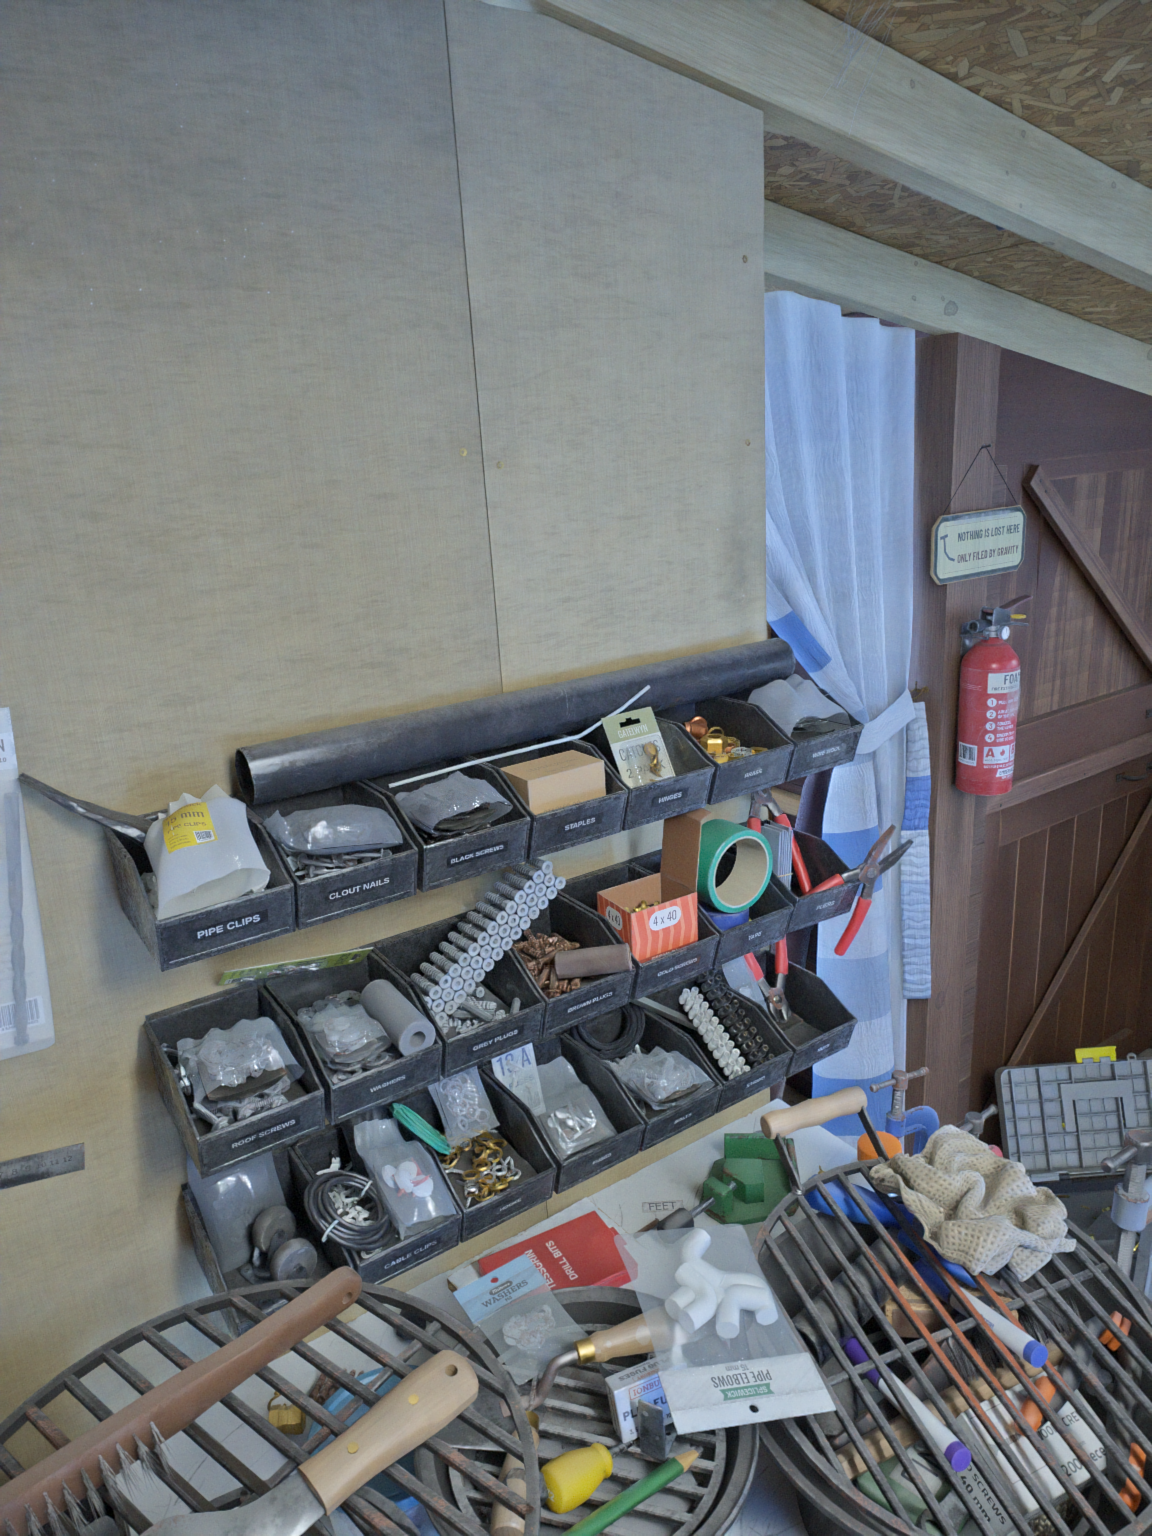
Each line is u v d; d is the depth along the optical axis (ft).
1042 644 7.636
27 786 2.647
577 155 3.113
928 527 6.577
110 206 2.473
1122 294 6.205
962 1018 7.802
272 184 2.661
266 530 2.842
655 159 3.263
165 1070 2.751
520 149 3.009
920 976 7.321
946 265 5.970
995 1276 3.001
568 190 3.121
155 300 2.570
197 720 2.849
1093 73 3.672
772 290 6.829
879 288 5.727
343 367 2.862
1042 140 4.141
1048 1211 2.872
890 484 6.446
